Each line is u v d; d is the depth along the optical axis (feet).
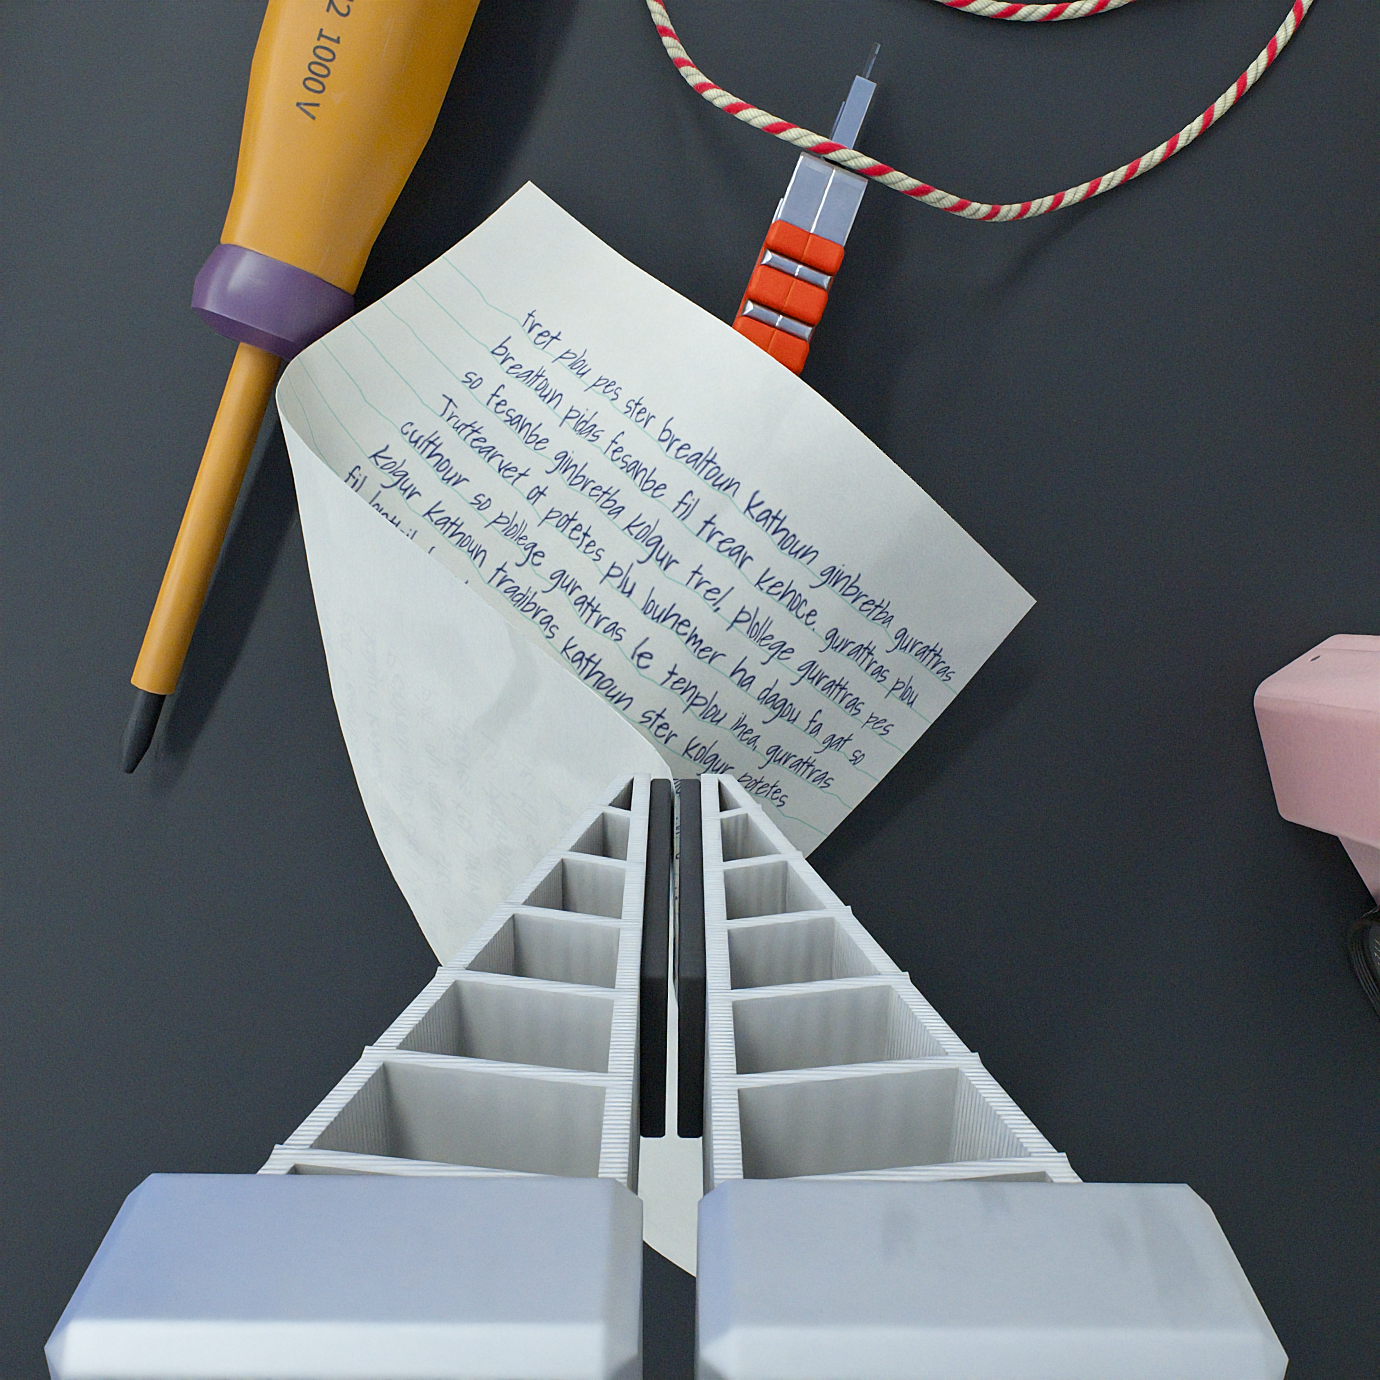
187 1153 0.821
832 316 0.828
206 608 0.806
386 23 0.699
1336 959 0.873
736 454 0.684
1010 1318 0.185
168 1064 0.818
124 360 0.796
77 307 0.792
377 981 0.825
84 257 0.791
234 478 0.761
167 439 0.800
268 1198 0.204
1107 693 0.853
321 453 0.708
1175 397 0.847
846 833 0.844
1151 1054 0.867
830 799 0.788
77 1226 0.818
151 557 0.802
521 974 0.316
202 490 0.756
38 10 0.783
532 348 0.761
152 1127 0.819
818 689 0.733
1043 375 0.840
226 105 0.793
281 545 0.808
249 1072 0.822
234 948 0.817
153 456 0.800
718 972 0.286
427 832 0.615
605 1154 0.229
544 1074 0.250
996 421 0.839
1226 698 0.859
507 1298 0.187
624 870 0.332
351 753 0.662
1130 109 0.836
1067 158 0.834
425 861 0.631
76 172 0.789
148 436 0.799
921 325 0.832
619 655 0.688
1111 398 0.844
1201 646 0.856
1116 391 0.844
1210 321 0.846
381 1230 0.199
